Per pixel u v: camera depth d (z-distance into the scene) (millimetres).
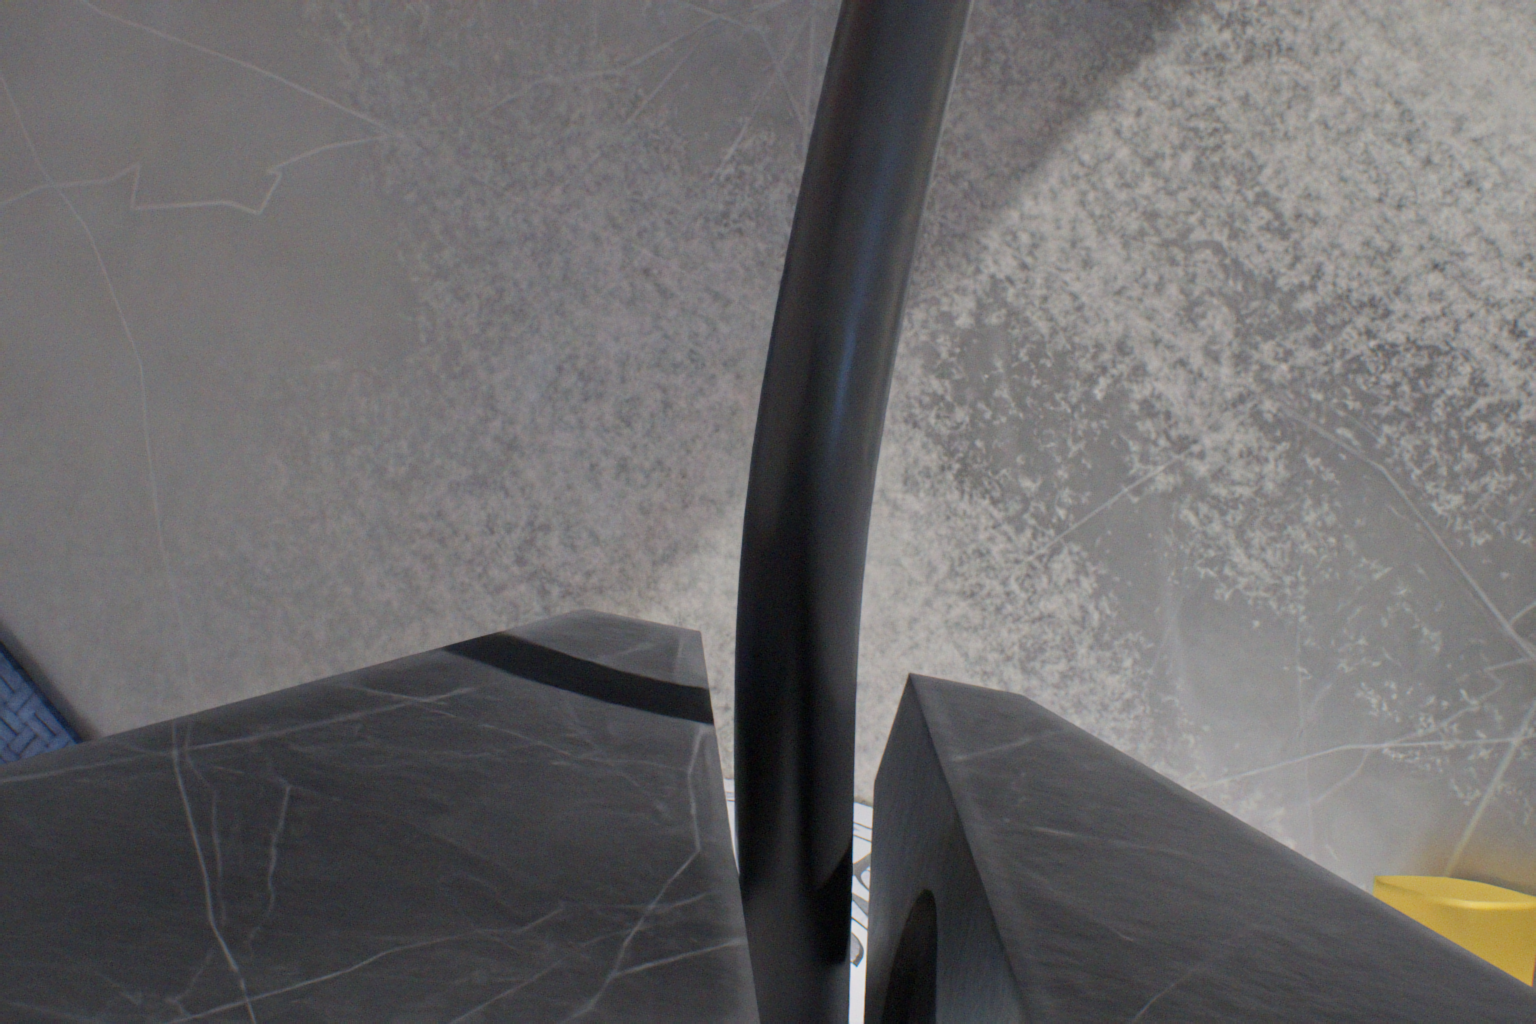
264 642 264
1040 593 244
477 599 258
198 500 265
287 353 263
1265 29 239
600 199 254
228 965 81
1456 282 235
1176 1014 92
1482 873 234
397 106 260
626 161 254
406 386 260
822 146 105
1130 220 242
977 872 100
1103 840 106
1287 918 102
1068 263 243
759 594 108
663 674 113
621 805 99
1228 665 240
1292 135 238
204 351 265
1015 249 244
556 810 97
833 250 105
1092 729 243
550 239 256
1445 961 102
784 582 107
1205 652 240
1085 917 98
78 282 268
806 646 108
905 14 104
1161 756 241
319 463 262
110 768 93
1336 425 237
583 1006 84
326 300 262
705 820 99
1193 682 241
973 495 246
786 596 107
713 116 252
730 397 251
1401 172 236
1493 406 234
